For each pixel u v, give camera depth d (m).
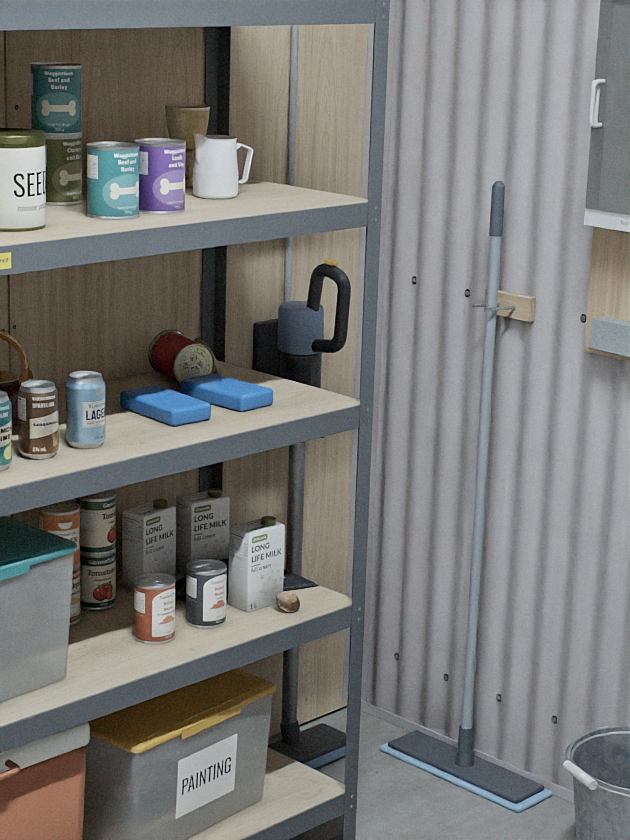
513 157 3.580
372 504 4.030
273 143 3.617
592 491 3.593
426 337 3.838
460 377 3.802
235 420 3.163
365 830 3.613
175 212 2.989
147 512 3.409
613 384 3.519
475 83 3.635
